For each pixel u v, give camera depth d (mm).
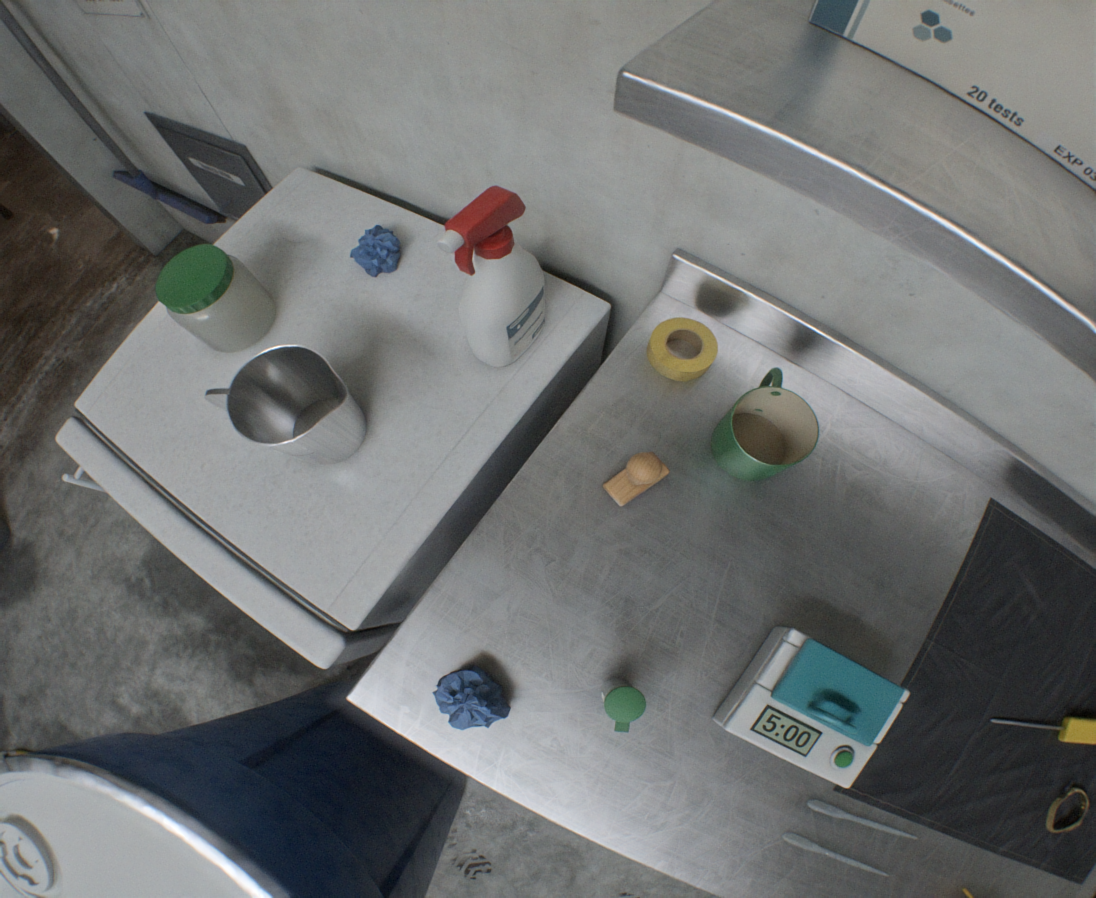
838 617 535
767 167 146
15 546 1435
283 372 571
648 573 550
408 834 761
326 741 825
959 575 543
